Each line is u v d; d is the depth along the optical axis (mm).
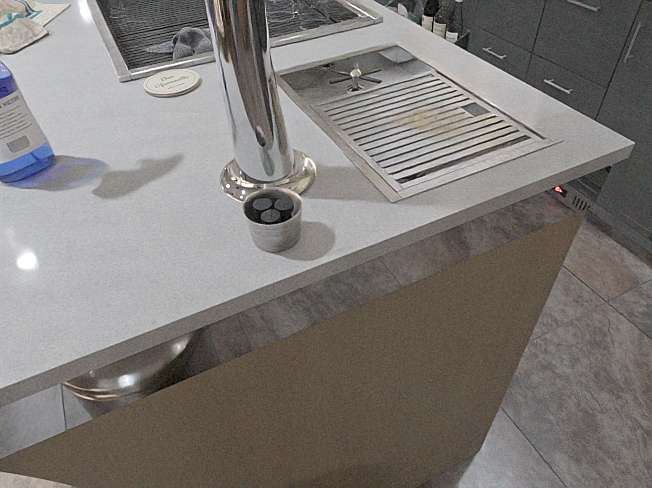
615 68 1672
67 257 536
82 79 870
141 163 666
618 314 1664
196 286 497
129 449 580
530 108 730
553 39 1852
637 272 1798
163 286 499
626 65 1628
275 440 740
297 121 730
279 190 539
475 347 867
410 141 679
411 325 706
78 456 544
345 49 918
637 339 1589
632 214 1801
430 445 1111
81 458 548
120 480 614
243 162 580
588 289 1749
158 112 769
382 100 772
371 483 1090
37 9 1153
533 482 1284
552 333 1620
